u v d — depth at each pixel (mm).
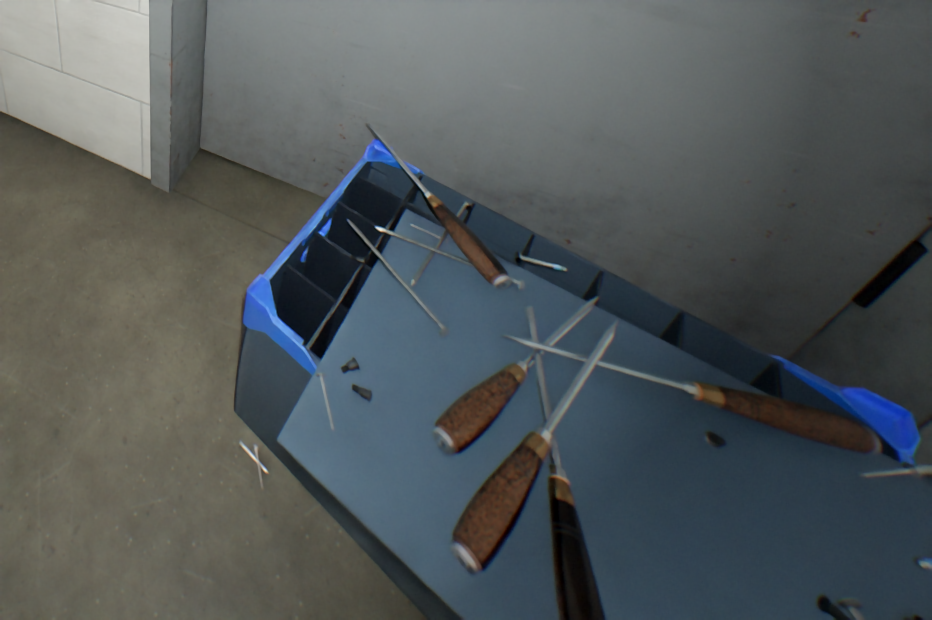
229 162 1101
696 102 623
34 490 616
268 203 1000
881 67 529
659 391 475
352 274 626
